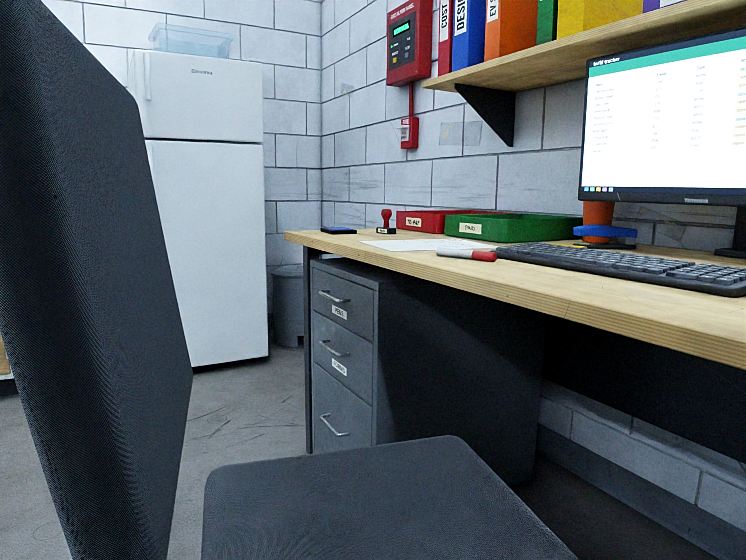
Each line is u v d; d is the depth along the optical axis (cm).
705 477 116.7
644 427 130.7
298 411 195.1
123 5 245.5
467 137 186.7
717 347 44.7
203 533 60.8
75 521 27.7
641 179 100.6
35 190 24.6
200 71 211.2
